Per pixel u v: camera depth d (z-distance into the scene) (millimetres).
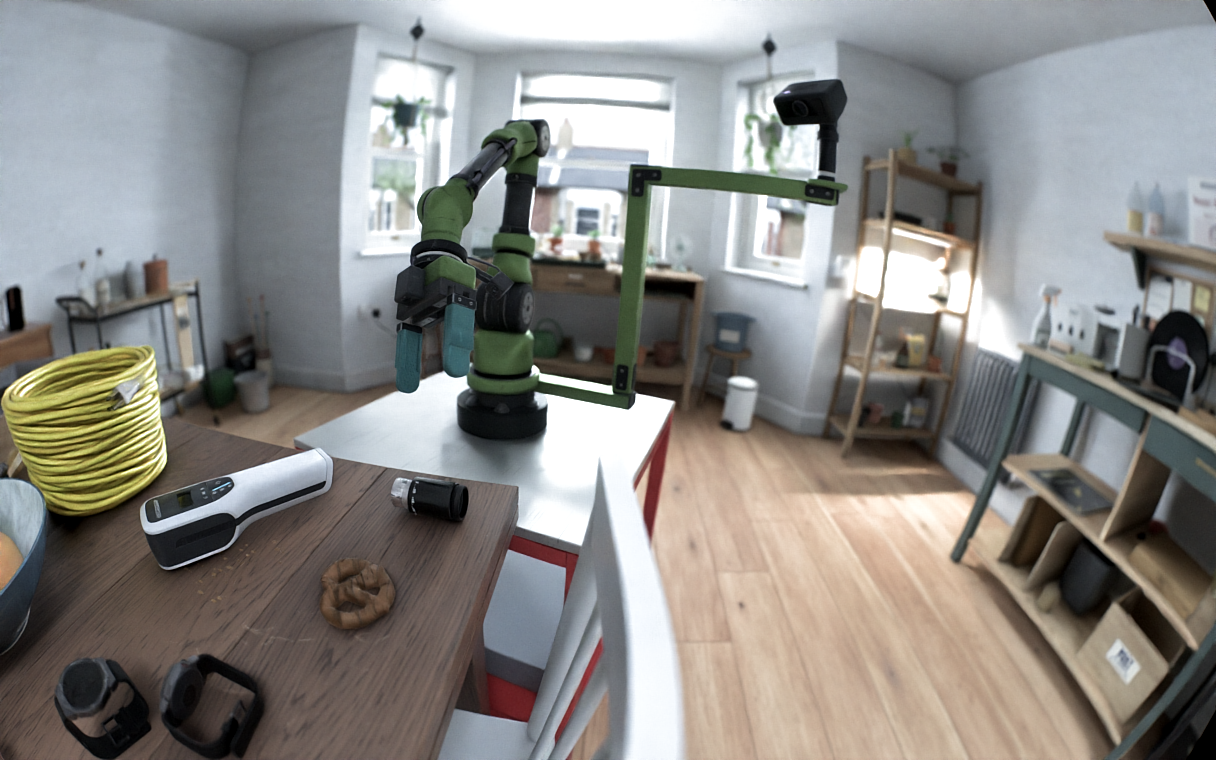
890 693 810
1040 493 917
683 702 894
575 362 2843
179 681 156
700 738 786
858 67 1879
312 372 2655
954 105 1838
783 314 2554
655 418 903
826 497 1831
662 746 114
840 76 1914
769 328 2660
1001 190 1593
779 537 1563
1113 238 786
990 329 1778
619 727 149
